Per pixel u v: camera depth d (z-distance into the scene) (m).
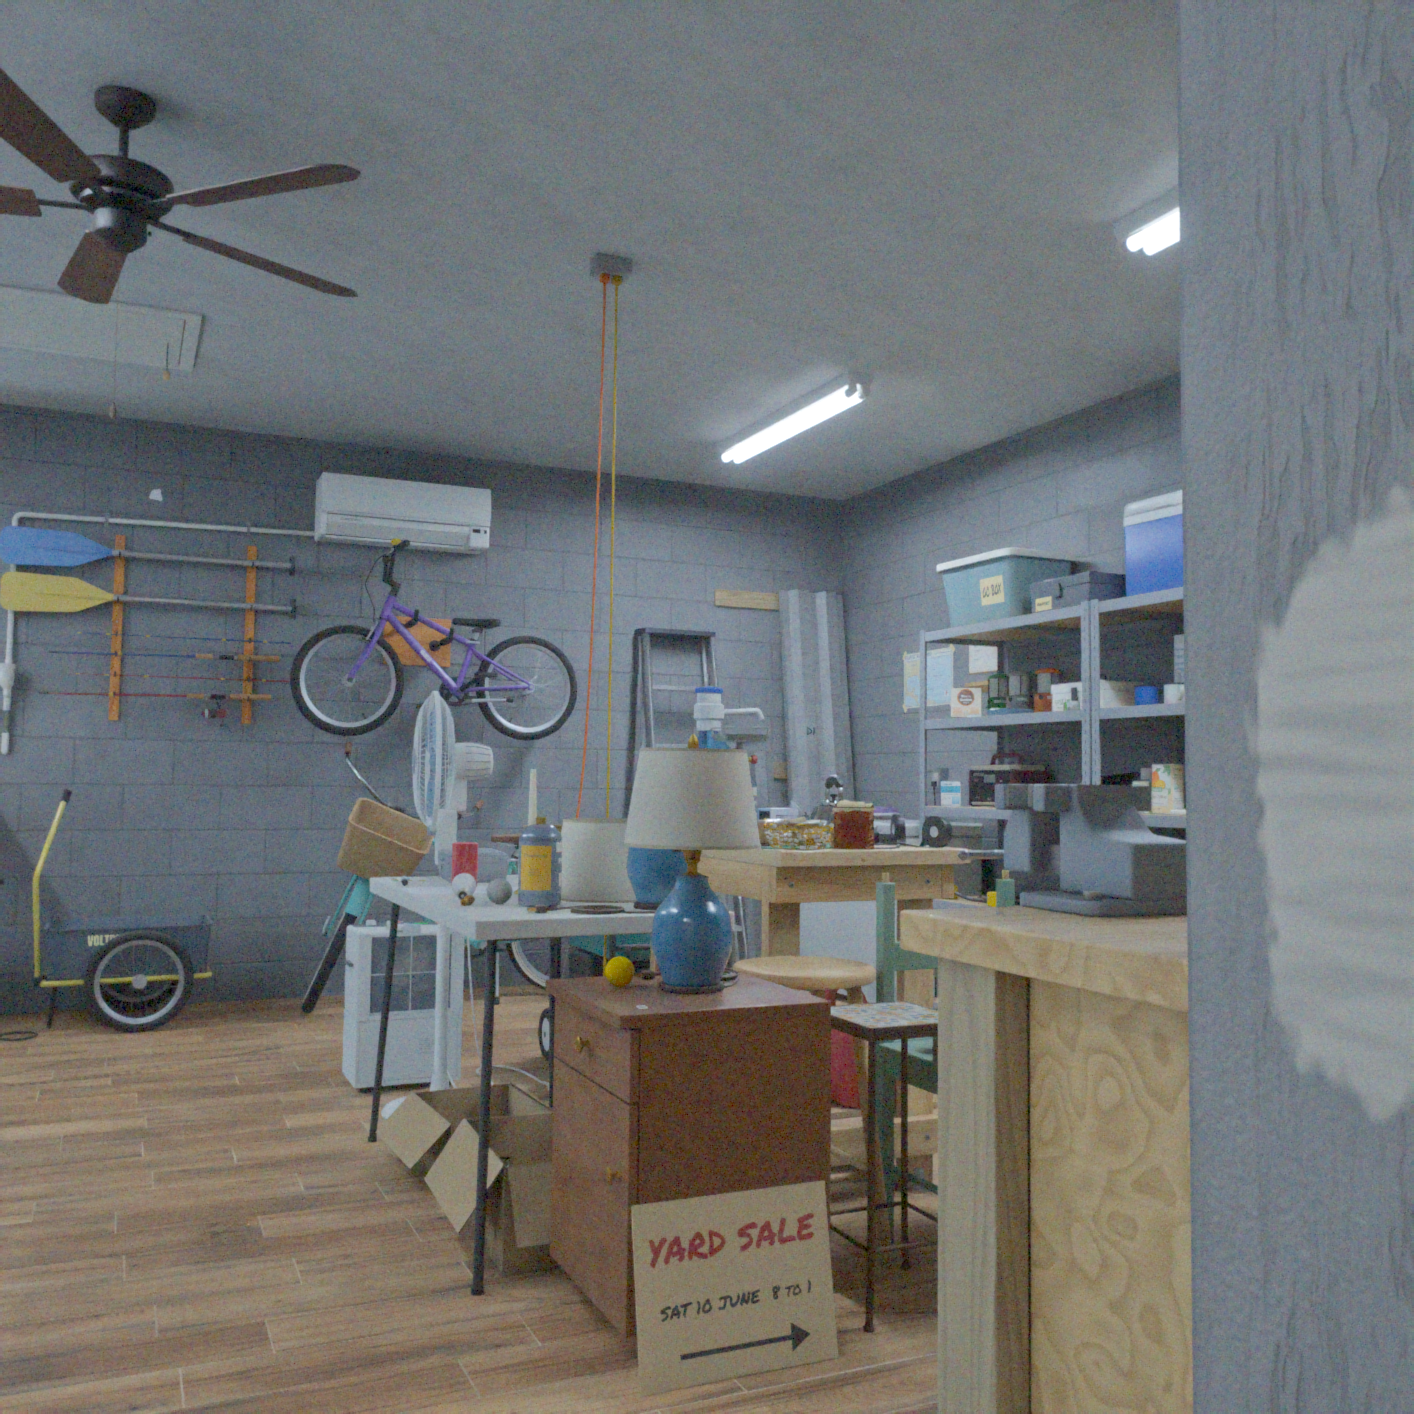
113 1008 5.669
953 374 5.076
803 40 2.807
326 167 2.801
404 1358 2.278
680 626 6.895
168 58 2.907
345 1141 3.634
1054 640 5.625
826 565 7.285
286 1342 2.337
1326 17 0.543
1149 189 3.487
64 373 5.196
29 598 5.570
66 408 5.691
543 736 6.224
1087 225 3.715
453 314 4.485
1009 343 4.713
